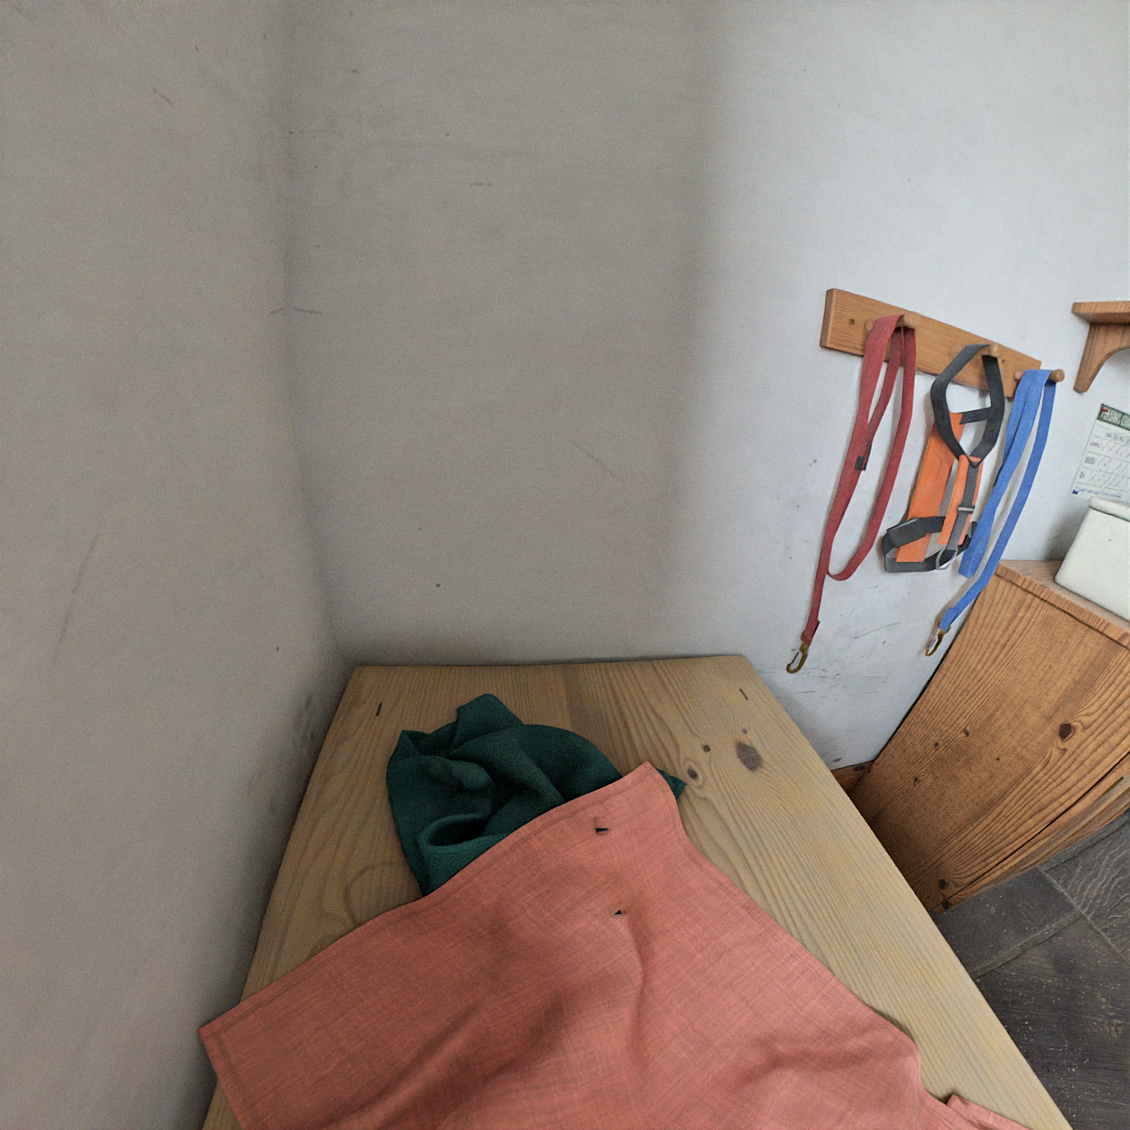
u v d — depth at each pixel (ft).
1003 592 2.016
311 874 1.002
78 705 0.541
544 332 1.397
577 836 1.028
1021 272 1.318
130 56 0.358
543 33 0.826
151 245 0.590
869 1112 0.386
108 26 0.300
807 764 1.482
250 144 0.762
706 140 1.065
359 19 0.731
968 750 2.146
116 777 0.595
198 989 0.601
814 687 2.469
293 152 0.950
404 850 1.088
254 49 0.612
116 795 0.583
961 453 1.469
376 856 1.094
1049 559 2.259
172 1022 0.497
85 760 0.532
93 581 0.601
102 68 0.329
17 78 0.237
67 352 0.481
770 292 1.374
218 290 0.852
